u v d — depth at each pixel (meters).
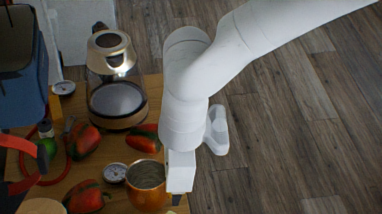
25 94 1.172
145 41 3.186
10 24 1.332
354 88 2.848
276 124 2.669
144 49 3.131
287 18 0.703
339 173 2.438
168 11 3.409
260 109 2.748
